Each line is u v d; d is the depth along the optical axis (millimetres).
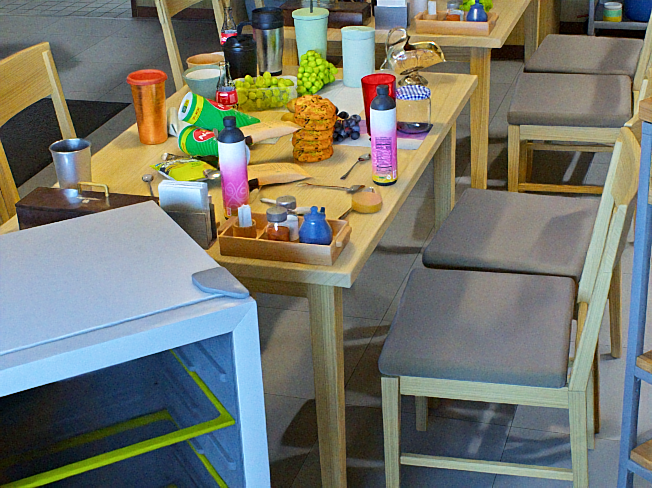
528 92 3900
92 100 5449
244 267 2210
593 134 3723
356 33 3047
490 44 3494
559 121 3708
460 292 2663
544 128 3750
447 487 2744
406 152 2681
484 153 3699
